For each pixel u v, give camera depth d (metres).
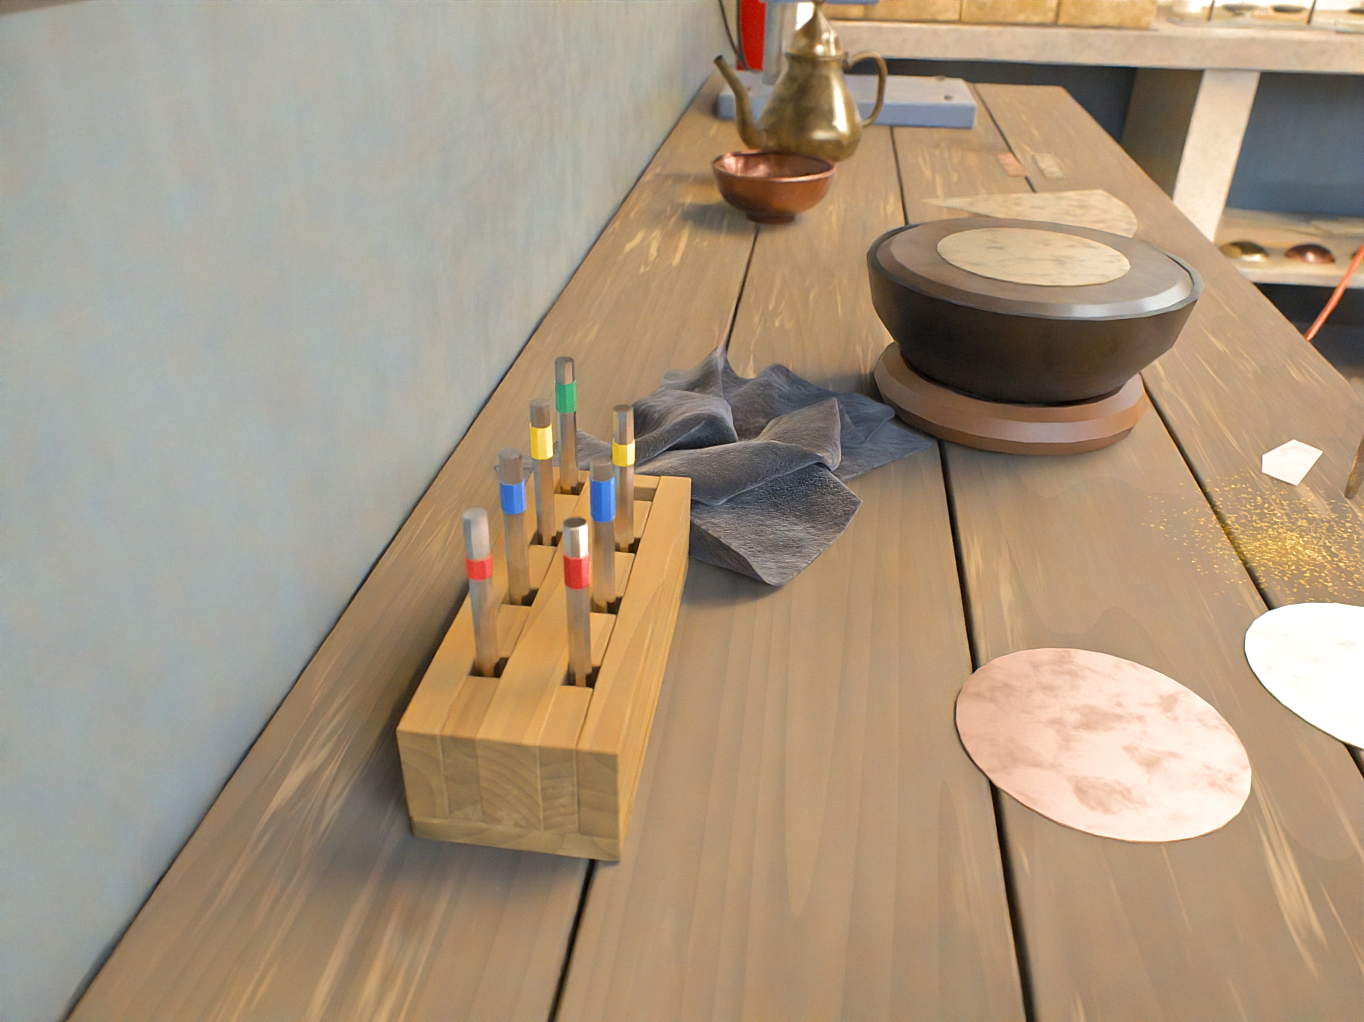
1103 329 0.618
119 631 0.366
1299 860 0.408
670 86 1.507
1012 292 0.639
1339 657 0.513
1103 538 0.604
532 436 0.464
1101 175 1.333
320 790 0.431
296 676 0.503
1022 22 2.443
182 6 0.372
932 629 0.530
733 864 0.403
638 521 0.507
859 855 0.408
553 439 0.698
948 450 0.693
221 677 0.436
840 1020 0.349
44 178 0.313
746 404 0.719
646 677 0.432
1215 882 0.398
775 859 0.405
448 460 0.673
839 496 0.613
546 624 0.436
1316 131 3.010
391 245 0.571
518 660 0.416
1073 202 1.217
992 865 0.404
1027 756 0.453
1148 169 2.800
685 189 1.244
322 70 0.478
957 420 0.682
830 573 0.571
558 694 0.400
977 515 0.623
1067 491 0.649
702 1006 0.353
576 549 0.376
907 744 0.460
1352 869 0.405
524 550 0.439
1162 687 0.492
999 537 0.603
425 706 0.393
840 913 0.385
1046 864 0.405
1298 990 0.360
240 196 0.419
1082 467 0.675
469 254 0.700
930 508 0.630
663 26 1.402
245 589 0.449
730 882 0.396
